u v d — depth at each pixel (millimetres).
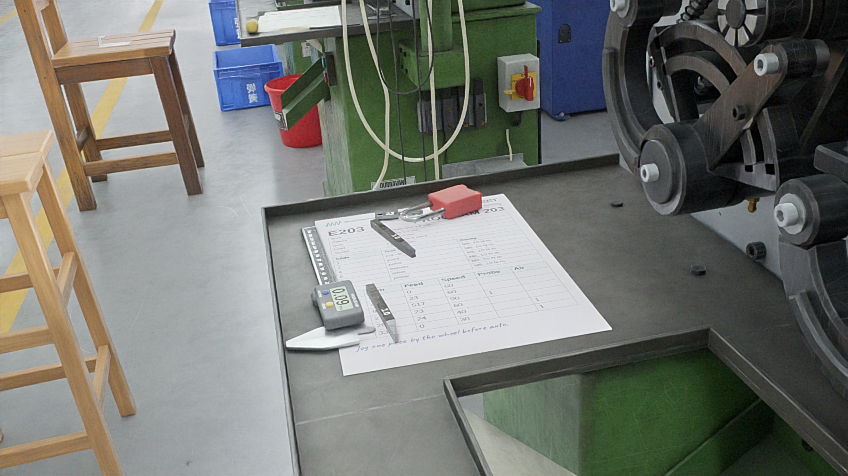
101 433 1556
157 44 2961
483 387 567
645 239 760
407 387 572
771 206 677
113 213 3070
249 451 1737
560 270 715
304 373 597
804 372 554
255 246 2701
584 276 702
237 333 2192
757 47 511
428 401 555
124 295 2445
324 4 2226
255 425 1818
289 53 4239
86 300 1733
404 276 726
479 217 834
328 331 640
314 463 505
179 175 3414
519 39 2055
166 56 2961
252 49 4697
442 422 533
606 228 788
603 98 3753
